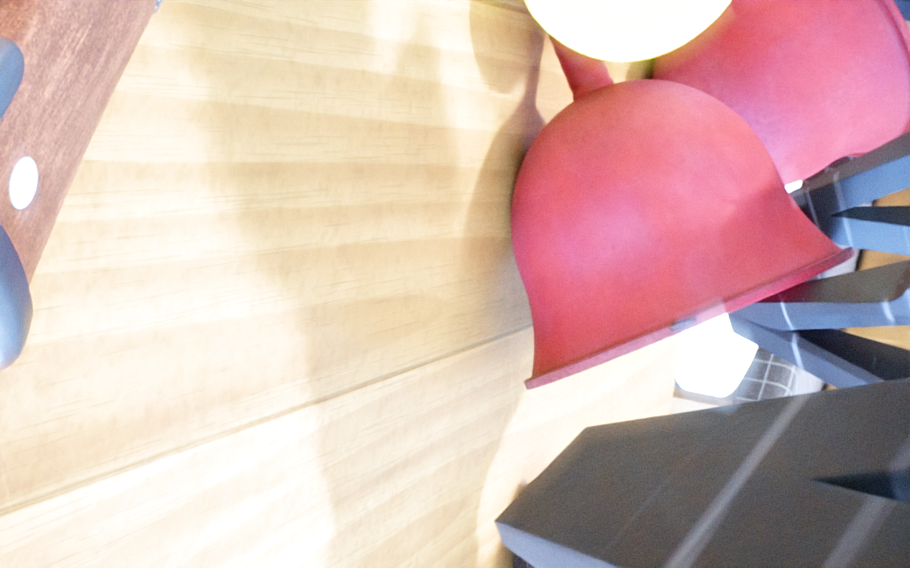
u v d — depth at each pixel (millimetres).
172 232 265
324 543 350
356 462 360
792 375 3402
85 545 256
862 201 432
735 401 3368
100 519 259
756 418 81
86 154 238
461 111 386
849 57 516
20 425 234
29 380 234
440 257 389
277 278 306
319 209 318
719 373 1077
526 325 467
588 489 80
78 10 209
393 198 354
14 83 196
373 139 338
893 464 71
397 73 344
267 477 317
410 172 361
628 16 377
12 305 202
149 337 264
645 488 78
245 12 276
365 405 359
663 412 680
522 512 81
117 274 252
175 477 281
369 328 354
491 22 395
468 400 428
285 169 301
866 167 428
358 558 371
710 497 74
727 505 73
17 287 202
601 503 78
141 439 267
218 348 288
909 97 528
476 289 419
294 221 309
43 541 244
